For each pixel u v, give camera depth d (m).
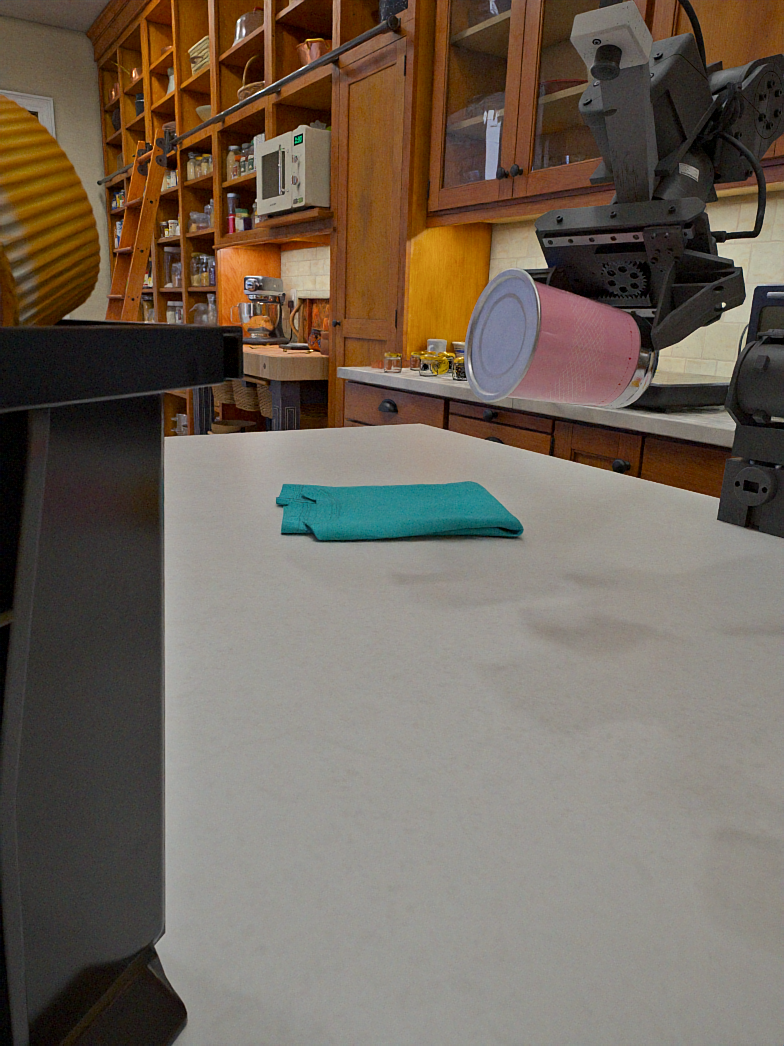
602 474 1.035
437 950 0.251
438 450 1.177
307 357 3.164
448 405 2.140
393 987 0.237
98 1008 0.212
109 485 0.181
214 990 0.233
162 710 0.218
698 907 0.273
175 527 0.721
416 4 2.412
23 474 0.137
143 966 0.227
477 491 0.842
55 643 0.173
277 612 0.527
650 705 0.416
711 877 0.288
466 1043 0.219
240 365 0.195
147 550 0.199
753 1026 0.227
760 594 0.593
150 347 0.162
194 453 1.089
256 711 0.396
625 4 0.425
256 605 0.538
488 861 0.293
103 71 5.733
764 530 0.768
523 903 0.272
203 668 0.441
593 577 0.619
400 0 2.585
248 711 0.396
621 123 0.481
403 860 0.292
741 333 2.004
